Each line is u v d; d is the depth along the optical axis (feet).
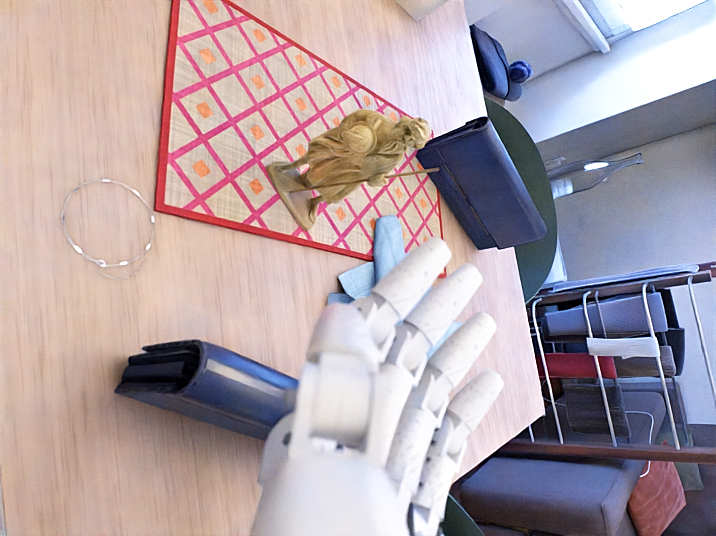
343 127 1.127
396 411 0.472
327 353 0.270
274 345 1.239
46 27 0.952
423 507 0.498
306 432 0.222
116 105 1.038
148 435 0.951
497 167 1.832
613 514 4.579
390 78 1.964
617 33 5.827
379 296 0.484
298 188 1.376
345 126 1.126
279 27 1.502
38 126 0.907
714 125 7.611
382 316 0.476
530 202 1.957
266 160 1.330
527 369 2.430
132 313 0.977
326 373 0.242
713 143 7.636
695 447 4.798
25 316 0.830
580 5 5.088
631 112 6.225
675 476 6.615
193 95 1.185
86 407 0.876
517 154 3.260
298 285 1.345
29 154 0.886
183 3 1.216
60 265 0.891
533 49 5.991
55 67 0.952
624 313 5.313
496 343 2.217
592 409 5.509
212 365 0.721
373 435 0.226
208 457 1.039
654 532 6.690
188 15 1.221
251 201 1.261
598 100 6.339
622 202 8.626
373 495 0.192
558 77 6.675
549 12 5.162
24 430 0.794
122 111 1.046
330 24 1.717
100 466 0.873
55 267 0.883
